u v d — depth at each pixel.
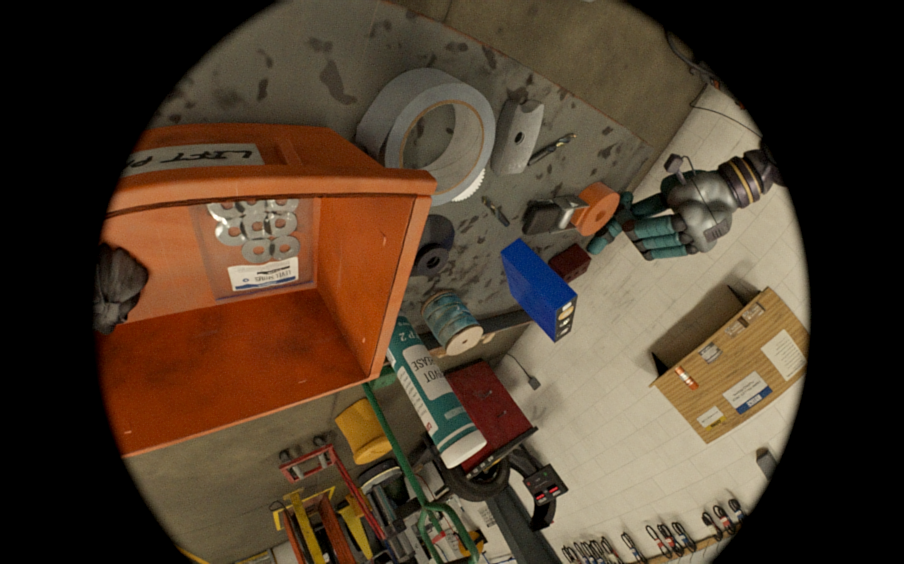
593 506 3.070
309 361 0.300
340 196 0.154
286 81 0.199
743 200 0.425
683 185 0.459
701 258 2.067
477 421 2.706
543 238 0.567
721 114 1.647
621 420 2.730
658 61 1.379
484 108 0.252
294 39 0.180
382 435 2.340
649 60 1.346
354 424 2.355
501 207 0.436
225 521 2.945
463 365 3.126
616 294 2.607
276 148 0.170
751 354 1.883
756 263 1.797
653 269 2.343
